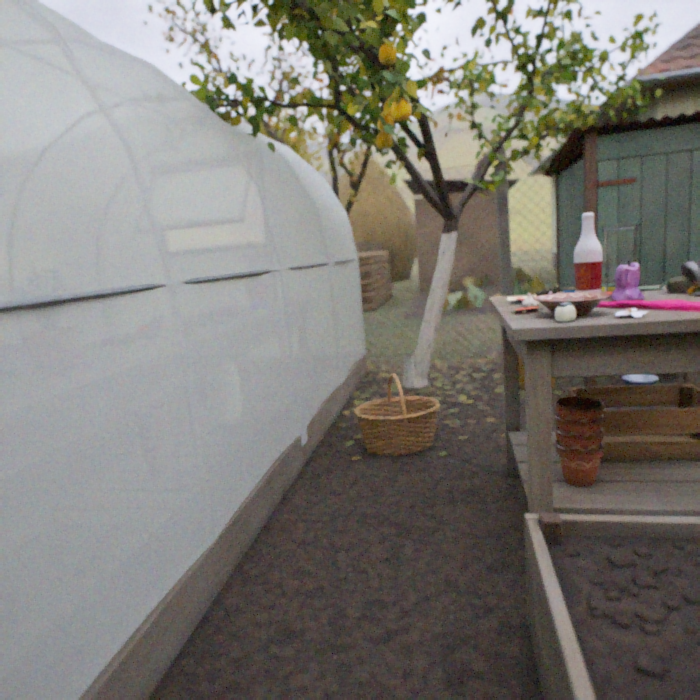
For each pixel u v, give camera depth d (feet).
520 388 10.826
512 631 4.116
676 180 9.239
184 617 4.318
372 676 3.803
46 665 2.977
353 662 3.950
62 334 3.217
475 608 4.415
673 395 6.199
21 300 2.886
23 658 2.815
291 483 7.188
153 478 4.075
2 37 3.494
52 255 3.217
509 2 9.415
